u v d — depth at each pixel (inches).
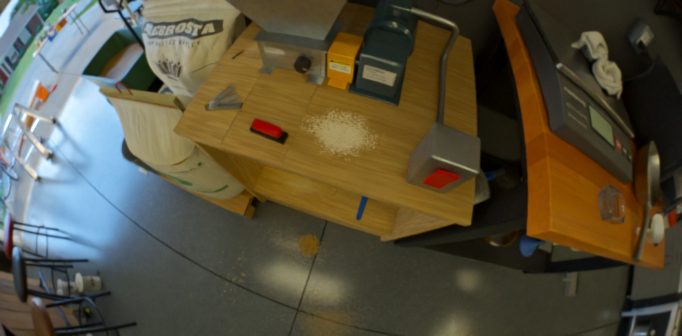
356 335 34.65
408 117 17.32
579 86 8.51
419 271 39.20
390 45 14.88
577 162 8.72
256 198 43.03
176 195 42.20
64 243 33.18
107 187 41.32
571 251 39.80
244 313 35.03
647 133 7.99
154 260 36.71
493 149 39.68
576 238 7.18
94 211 38.54
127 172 43.24
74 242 34.21
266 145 15.98
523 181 11.99
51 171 40.63
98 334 26.14
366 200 32.96
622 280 33.47
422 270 39.27
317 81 18.04
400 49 14.79
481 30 20.48
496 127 34.03
